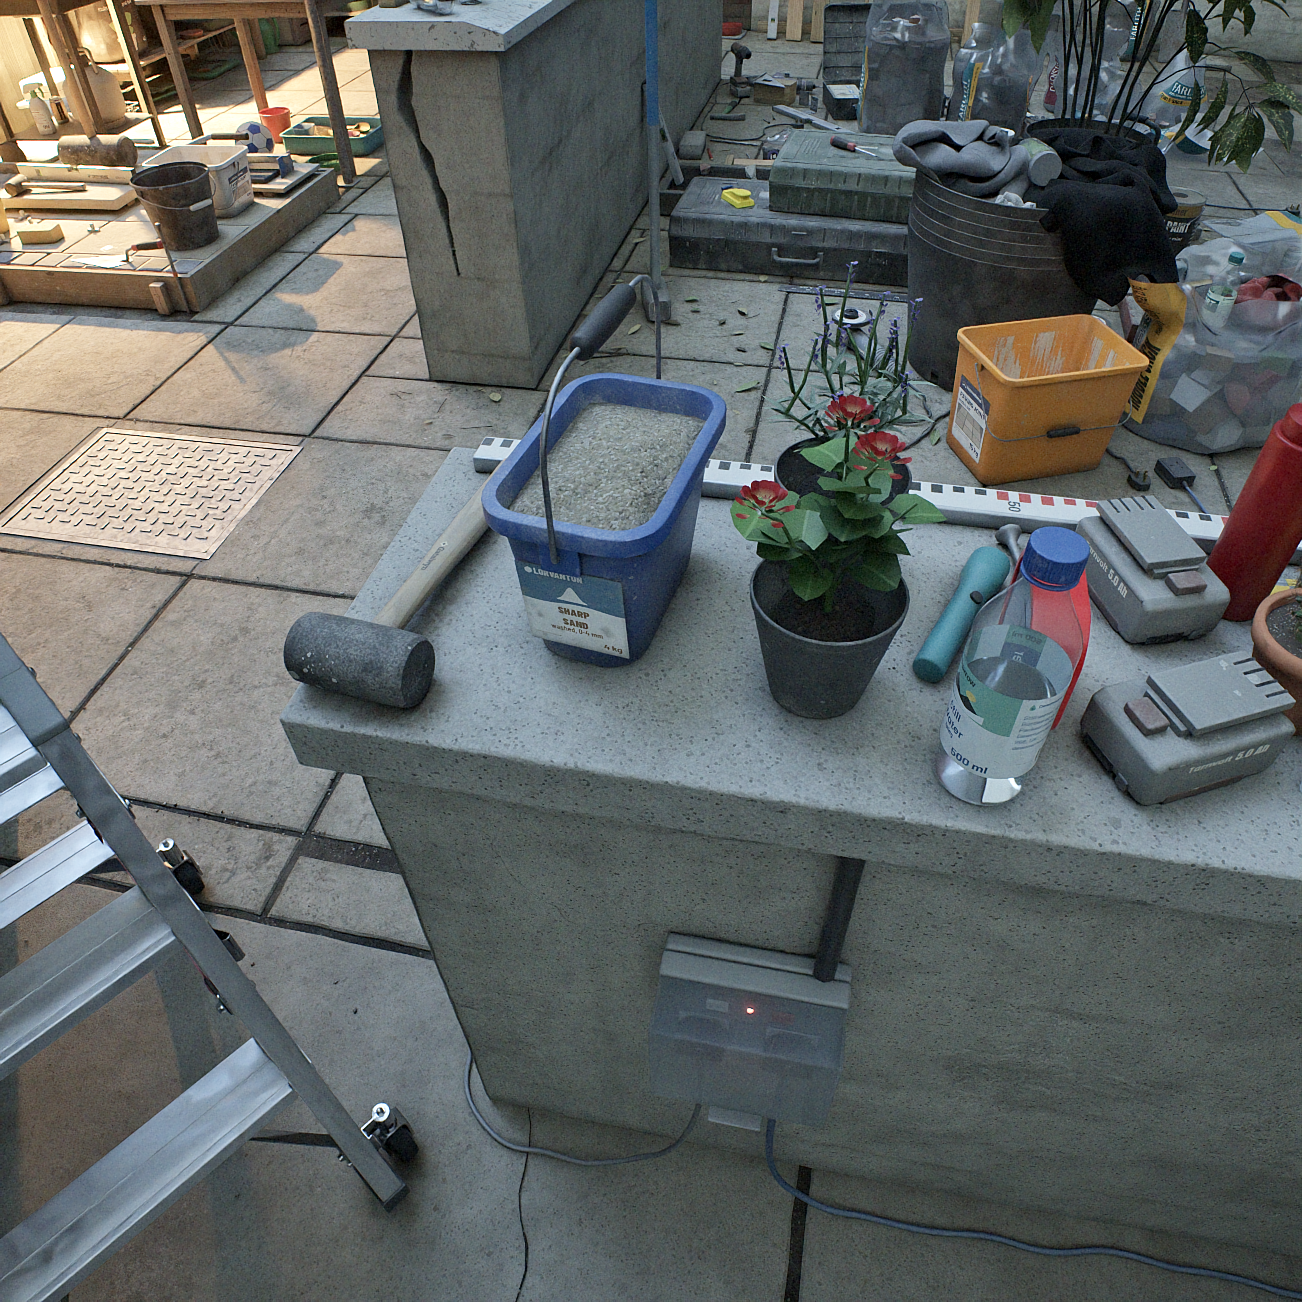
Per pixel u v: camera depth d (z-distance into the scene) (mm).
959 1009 864
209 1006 1428
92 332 3107
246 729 1831
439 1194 1237
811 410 708
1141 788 617
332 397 2743
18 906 1228
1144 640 734
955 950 795
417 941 1503
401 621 735
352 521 2310
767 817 661
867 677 662
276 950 1495
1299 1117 884
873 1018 908
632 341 2952
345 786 1731
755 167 3795
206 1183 1247
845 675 642
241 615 2072
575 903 872
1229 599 717
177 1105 1044
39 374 2909
